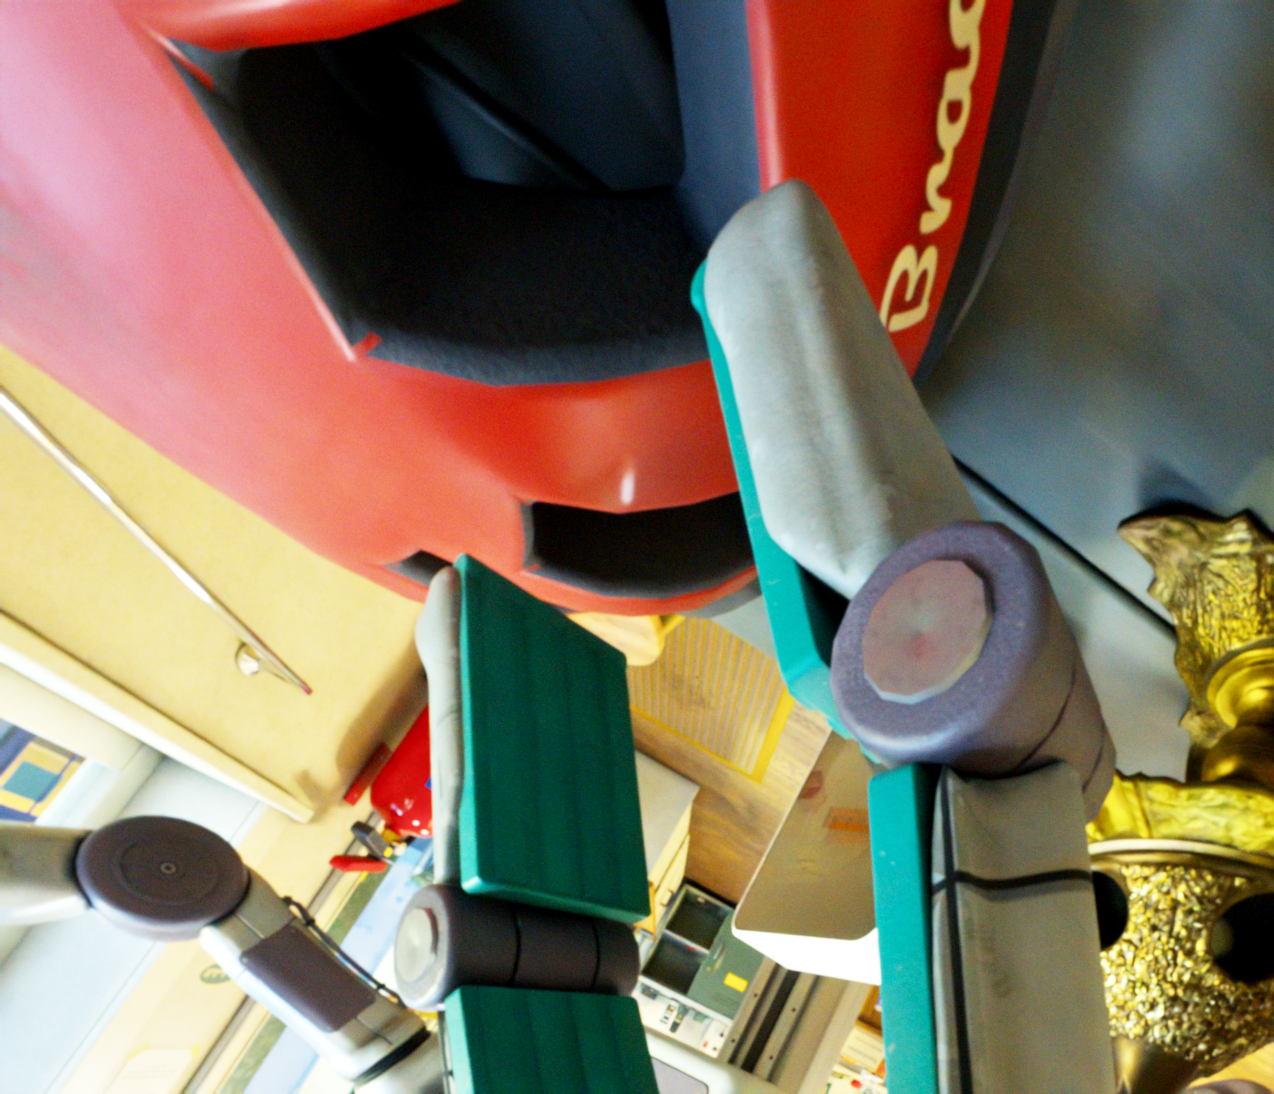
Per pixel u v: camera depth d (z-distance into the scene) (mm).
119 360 75
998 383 137
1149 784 102
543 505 102
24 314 74
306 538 105
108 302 66
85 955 943
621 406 75
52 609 644
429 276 66
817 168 63
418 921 69
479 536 92
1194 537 146
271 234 56
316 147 58
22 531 593
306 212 56
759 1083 497
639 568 114
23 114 51
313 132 58
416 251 66
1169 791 102
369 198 64
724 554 125
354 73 136
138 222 57
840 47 57
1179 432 131
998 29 66
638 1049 81
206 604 716
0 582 596
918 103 65
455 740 70
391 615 1101
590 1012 77
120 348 72
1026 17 69
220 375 72
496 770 70
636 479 85
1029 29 71
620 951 84
